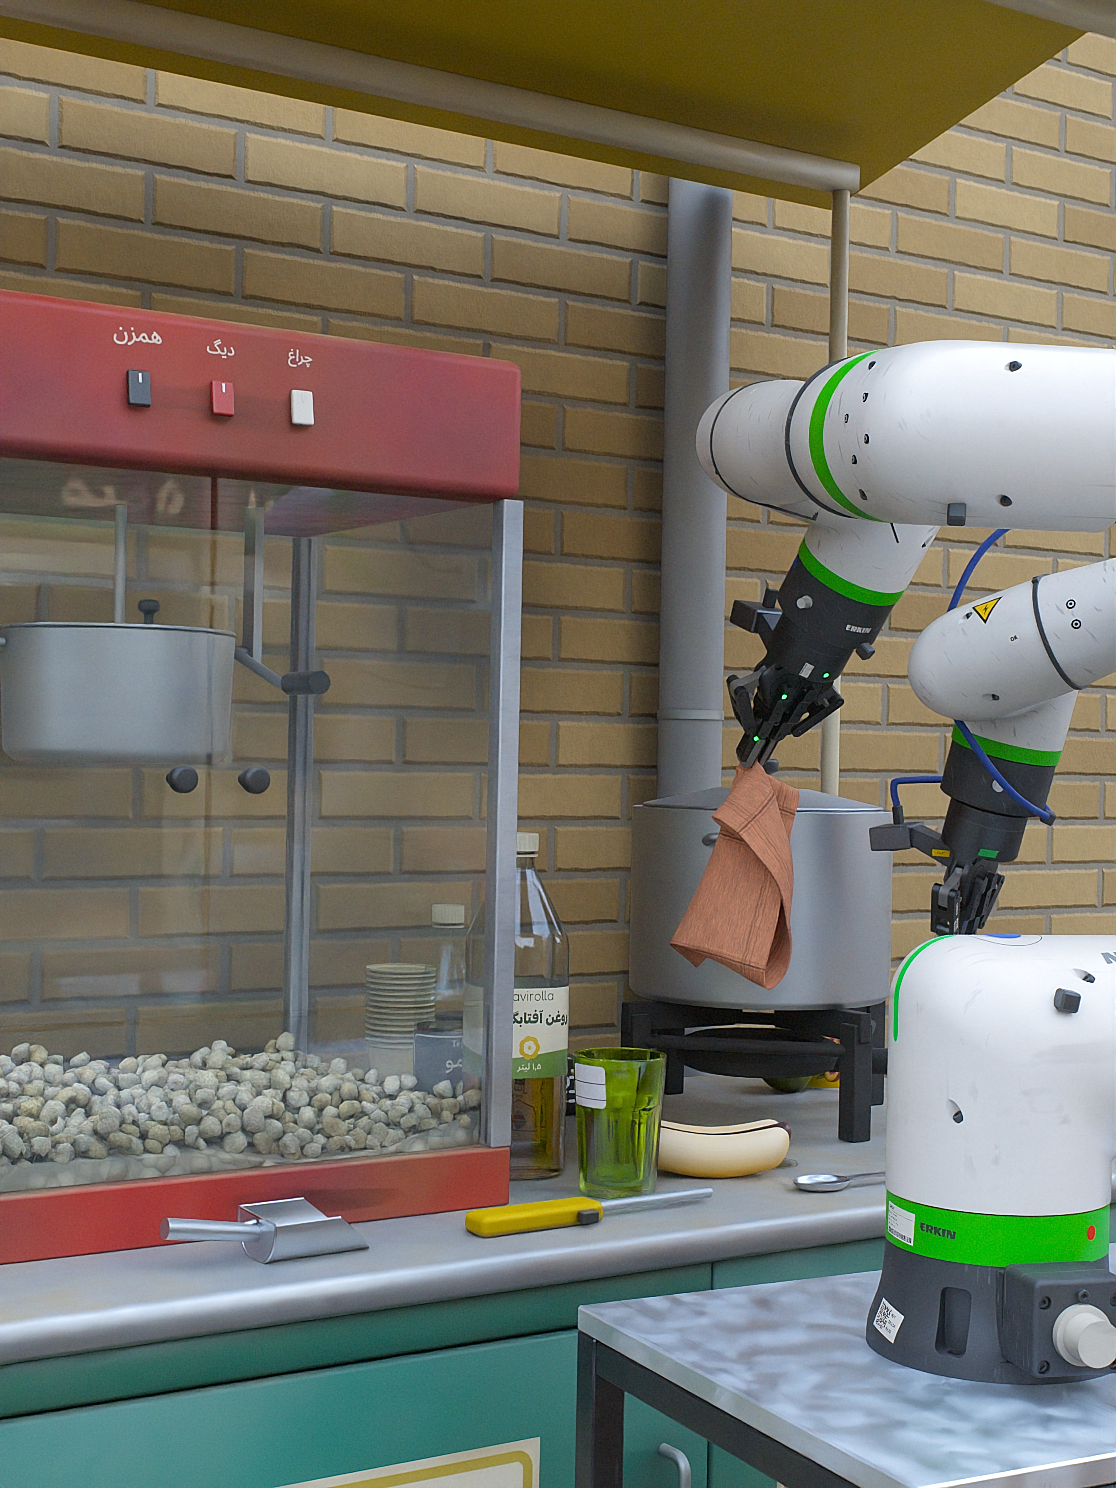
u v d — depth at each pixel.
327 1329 1.506
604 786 2.683
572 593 2.654
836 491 1.446
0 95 2.246
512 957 1.742
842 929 2.090
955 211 3.011
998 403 1.316
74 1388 1.403
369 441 1.665
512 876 1.742
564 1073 1.863
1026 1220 1.195
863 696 2.922
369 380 1.665
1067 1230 1.201
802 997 2.073
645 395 2.714
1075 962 1.230
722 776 2.788
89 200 2.301
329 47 2.146
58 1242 1.530
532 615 2.621
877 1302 1.259
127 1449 1.422
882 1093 2.290
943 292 2.999
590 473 2.668
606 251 2.679
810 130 2.519
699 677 2.646
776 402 1.632
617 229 2.688
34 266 2.268
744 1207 1.753
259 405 1.613
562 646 2.646
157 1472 1.434
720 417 1.741
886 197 2.939
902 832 1.992
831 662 1.883
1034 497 1.342
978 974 1.214
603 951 2.684
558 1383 1.614
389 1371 1.532
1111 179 3.188
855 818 2.099
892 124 2.527
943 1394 1.163
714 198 2.651
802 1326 1.297
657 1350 1.242
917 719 2.978
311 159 2.449
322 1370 1.507
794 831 2.072
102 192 2.309
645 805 2.194
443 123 2.406
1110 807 3.197
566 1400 1.618
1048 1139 1.196
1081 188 3.152
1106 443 1.331
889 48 2.350
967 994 1.209
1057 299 3.126
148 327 1.563
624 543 2.698
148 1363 1.432
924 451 1.315
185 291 2.364
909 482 1.332
